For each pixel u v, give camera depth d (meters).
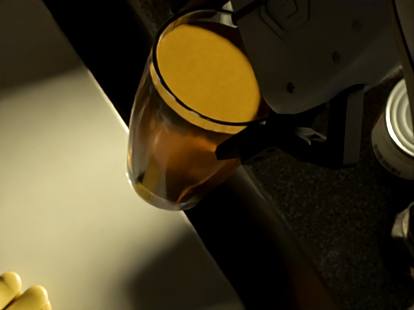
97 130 1.075
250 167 1.067
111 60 1.822
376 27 0.555
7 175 1.069
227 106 0.669
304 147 0.621
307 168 1.066
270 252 1.348
